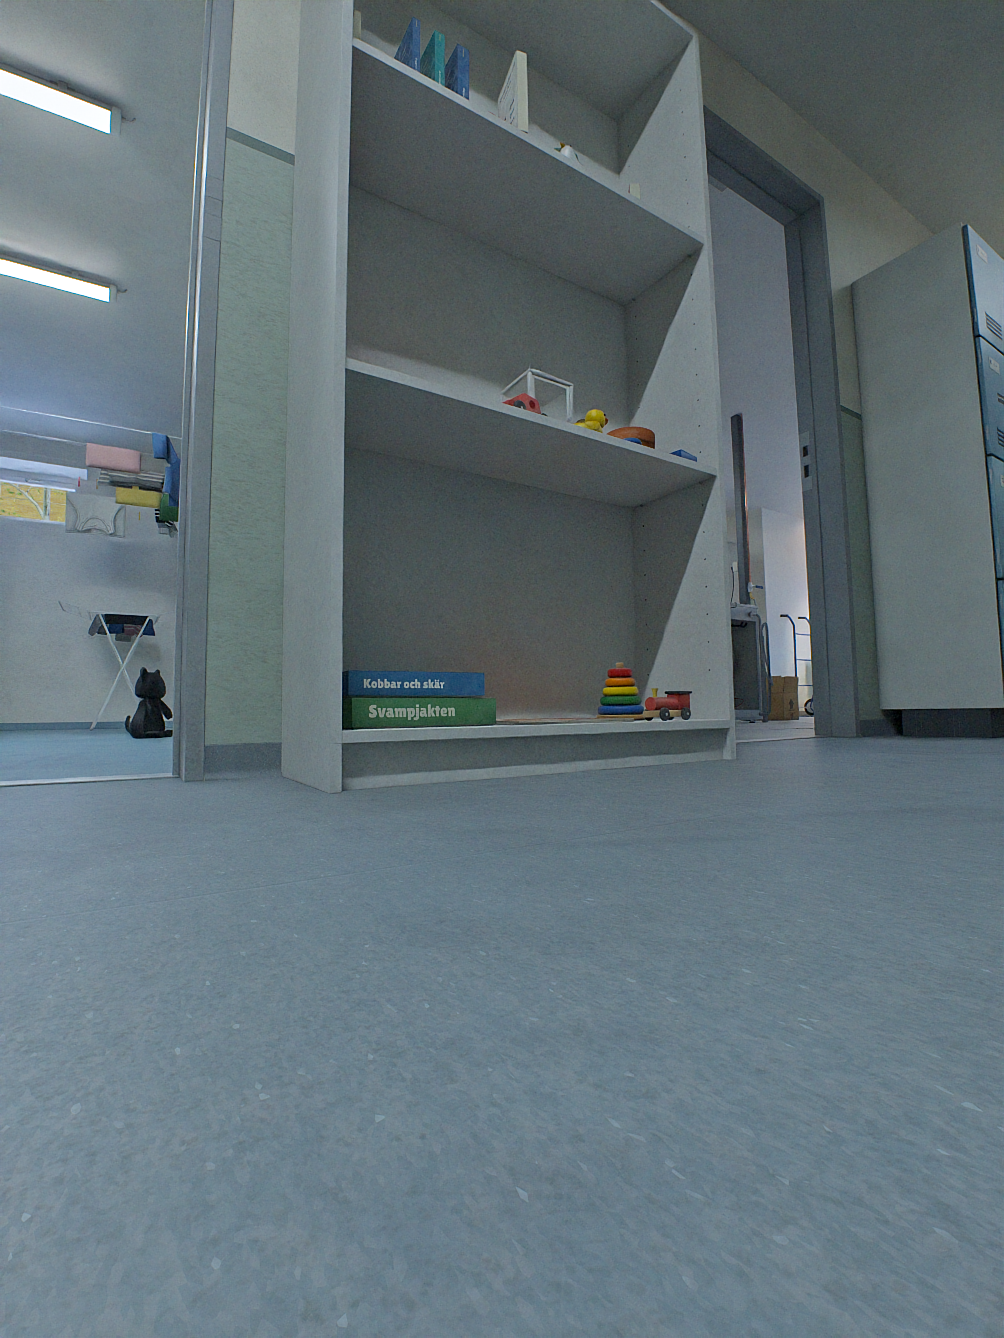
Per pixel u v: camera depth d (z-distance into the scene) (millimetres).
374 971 271
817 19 1963
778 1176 146
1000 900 348
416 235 1338
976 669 2019
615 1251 126
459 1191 143
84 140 2359
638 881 408
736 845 509
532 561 1446
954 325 2089
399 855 492
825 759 1309
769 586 7031
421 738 959
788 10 1937
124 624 4868
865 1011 226
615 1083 186
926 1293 113
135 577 5310
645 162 1615
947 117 2302
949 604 2093
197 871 445
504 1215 136
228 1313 112
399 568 1265
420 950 295
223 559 1104
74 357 3857
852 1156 151
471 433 1173
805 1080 184
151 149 2416
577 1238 129
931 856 455
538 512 1466
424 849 513
